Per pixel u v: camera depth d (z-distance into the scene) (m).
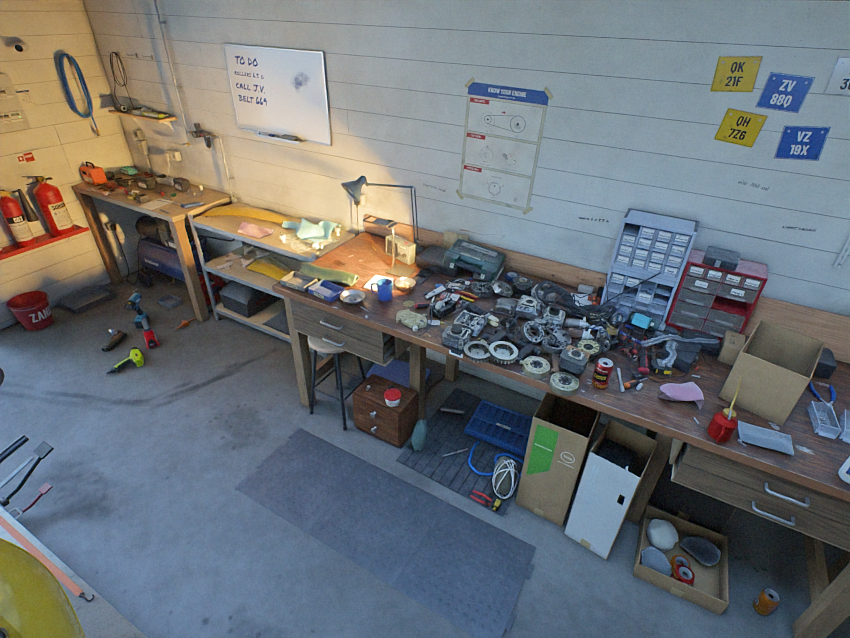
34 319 3.591
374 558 2.207
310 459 2.674
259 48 2.890
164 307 3.956
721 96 1.899
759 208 2.013
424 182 2.772
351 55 2.622
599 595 2.095
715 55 1.848
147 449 2.715
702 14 1.810
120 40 3.494
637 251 2.174
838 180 1.841
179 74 3.356
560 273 2.592
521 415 2.954
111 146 3.954
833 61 1.694
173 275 3.964
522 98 2.279
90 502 2.424
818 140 1.813
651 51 1.943
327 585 2.106
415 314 2.278
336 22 2.574
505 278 2.624
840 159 1.809
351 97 2.748
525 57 2.189
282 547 2.247
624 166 2.197
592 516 2.160
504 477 2.365
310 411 2.963
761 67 1.798
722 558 2.201
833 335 2.063
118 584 2.090
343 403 2.785
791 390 1.681
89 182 3.787
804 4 1.663
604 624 1.997
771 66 1.782
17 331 3.632
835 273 1.987
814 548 2.070
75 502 2.422
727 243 2.135
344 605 2.037
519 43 2.174
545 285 2.459
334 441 2.794
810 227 1.956
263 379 3.235
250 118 3.202
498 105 2.351
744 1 1.735
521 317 2.321
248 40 2.921
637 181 2.200
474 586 2.111
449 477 2.593
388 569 2.165
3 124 3.237
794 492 1.623
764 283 1.980
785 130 1.848
